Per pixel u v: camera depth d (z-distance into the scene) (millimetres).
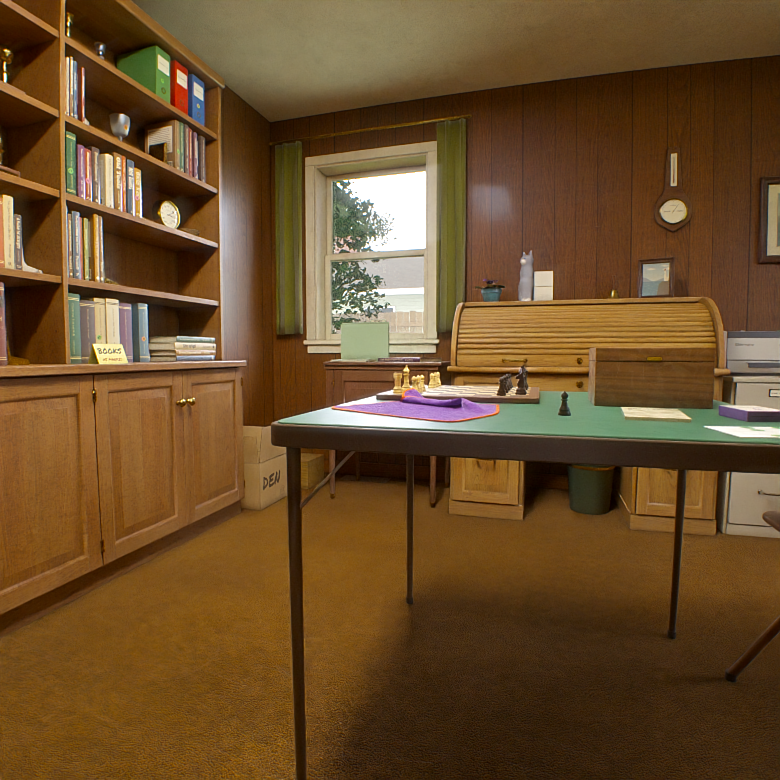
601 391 1056
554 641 1406
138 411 1860
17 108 1548
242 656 1337
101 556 1701
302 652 864
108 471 1728
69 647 1357
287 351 3504
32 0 1628
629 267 2829
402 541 2189
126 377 1800
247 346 3233
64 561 1569
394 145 3179
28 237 1696
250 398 3280
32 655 1312
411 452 746
